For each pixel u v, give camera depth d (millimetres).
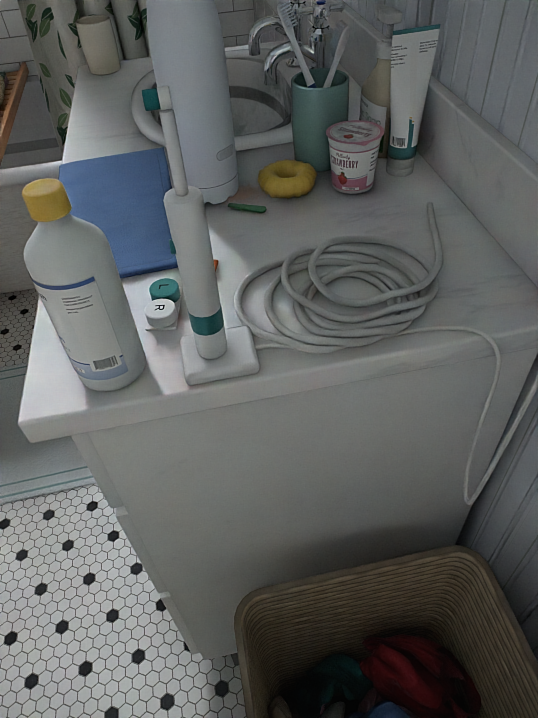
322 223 625
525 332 488
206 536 663
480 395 564
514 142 547
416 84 620
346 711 869
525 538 670
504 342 491
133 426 489
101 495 1346
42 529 1291
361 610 743
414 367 491
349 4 942
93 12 1063
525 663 589
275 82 833
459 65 623
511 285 529
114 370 441
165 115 320
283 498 634
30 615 1152
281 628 731
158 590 769
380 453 606
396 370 489
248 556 726
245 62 1025
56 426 453
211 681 1046
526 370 548
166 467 544
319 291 539
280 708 740
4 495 1354
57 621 1140
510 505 692
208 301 415
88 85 990
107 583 1191
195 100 572
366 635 817
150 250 596
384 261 568
